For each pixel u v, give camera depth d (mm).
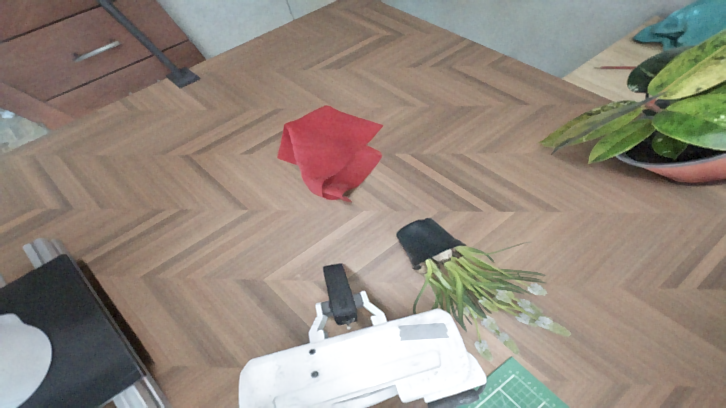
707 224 401
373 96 546
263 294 388
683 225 402
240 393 198
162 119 547
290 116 534
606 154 374
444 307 369
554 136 449
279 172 478
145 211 457
